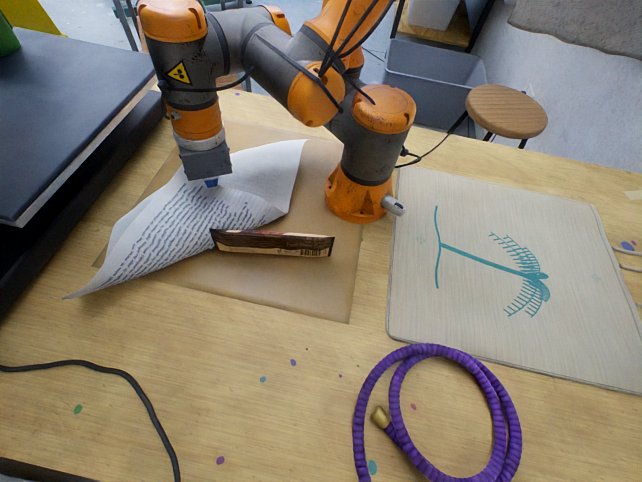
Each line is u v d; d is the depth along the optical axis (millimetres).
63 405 366
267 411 383
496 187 638
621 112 1000
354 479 355
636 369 453
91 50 550
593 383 438
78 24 2378
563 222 604
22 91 472
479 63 2043
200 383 393
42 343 400
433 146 700
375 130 411
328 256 514
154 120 615
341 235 540
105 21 2442
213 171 436
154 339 416
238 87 1702
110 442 351
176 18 289
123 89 499
